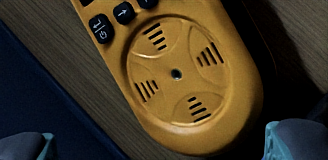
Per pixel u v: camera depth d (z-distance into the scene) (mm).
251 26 240
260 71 232
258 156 280
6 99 303
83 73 317
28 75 325
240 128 237
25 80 321
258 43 238
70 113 324
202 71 240
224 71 235
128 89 260
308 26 246
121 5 242
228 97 237
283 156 109
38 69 328
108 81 310
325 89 252
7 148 114
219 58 235
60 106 323
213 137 244
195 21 231
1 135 284
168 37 242
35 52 330
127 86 259
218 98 240
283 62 258
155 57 248
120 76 258
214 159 294
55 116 316
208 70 238
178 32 239
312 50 249
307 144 110
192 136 250
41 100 318
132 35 249
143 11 241
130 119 312
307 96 257
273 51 258
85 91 321
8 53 327
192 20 232
